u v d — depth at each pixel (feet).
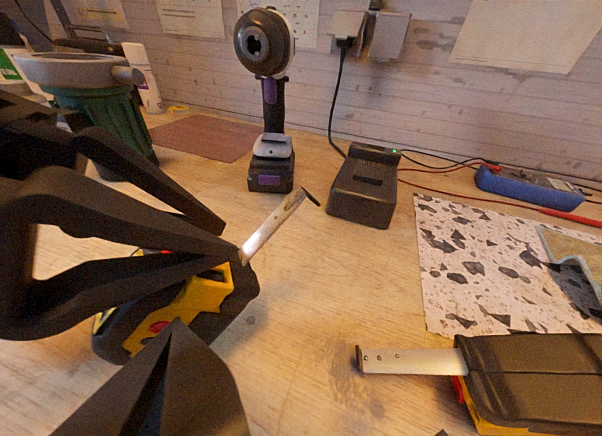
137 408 0.202
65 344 0.558
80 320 0.240
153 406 0.263
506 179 1.299
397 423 0.488
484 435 0.484
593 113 1.362
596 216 1.253
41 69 0.787
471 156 1.729
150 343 0.289
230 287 0.397
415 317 0.688
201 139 1.690
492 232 1.053
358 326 0.652
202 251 0.325
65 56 0.958
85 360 0.535
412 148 1.843
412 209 1.164
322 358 0.578
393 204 0.918
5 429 0.436
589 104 1.345
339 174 1.076
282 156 1.134
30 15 2.364
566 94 1.353
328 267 0.816
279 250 0.864
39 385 0.492
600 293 0.691
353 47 1.460
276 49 0.630
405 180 1.422
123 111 1.011
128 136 1.062
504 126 1.549
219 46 1.887
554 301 0.770
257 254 0.839
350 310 0.690
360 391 0.529
